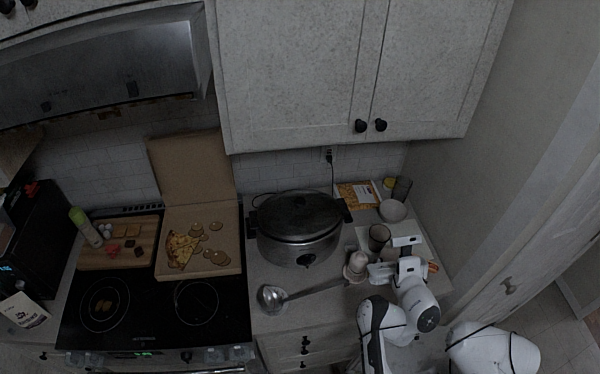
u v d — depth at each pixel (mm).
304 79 624
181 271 981
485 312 1377
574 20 416
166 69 382
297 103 665
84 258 952
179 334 822
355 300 948
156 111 897
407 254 755
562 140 513
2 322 716
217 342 819
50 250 839
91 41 331
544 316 1748
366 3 515
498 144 727
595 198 688
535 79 561
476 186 844
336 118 716
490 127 750
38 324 729
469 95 726
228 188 1153
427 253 1091
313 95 658
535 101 574
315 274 1014
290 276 1004
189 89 414
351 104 687
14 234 685
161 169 1032
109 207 1141
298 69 604
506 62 642
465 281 926
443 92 715
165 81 395
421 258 854
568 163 504
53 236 868
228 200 1186
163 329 827
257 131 688
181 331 830
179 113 925
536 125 583
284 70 599
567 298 1821
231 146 726
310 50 578
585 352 1498
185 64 385
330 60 603
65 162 926
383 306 651
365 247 1104
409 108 734
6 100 323
